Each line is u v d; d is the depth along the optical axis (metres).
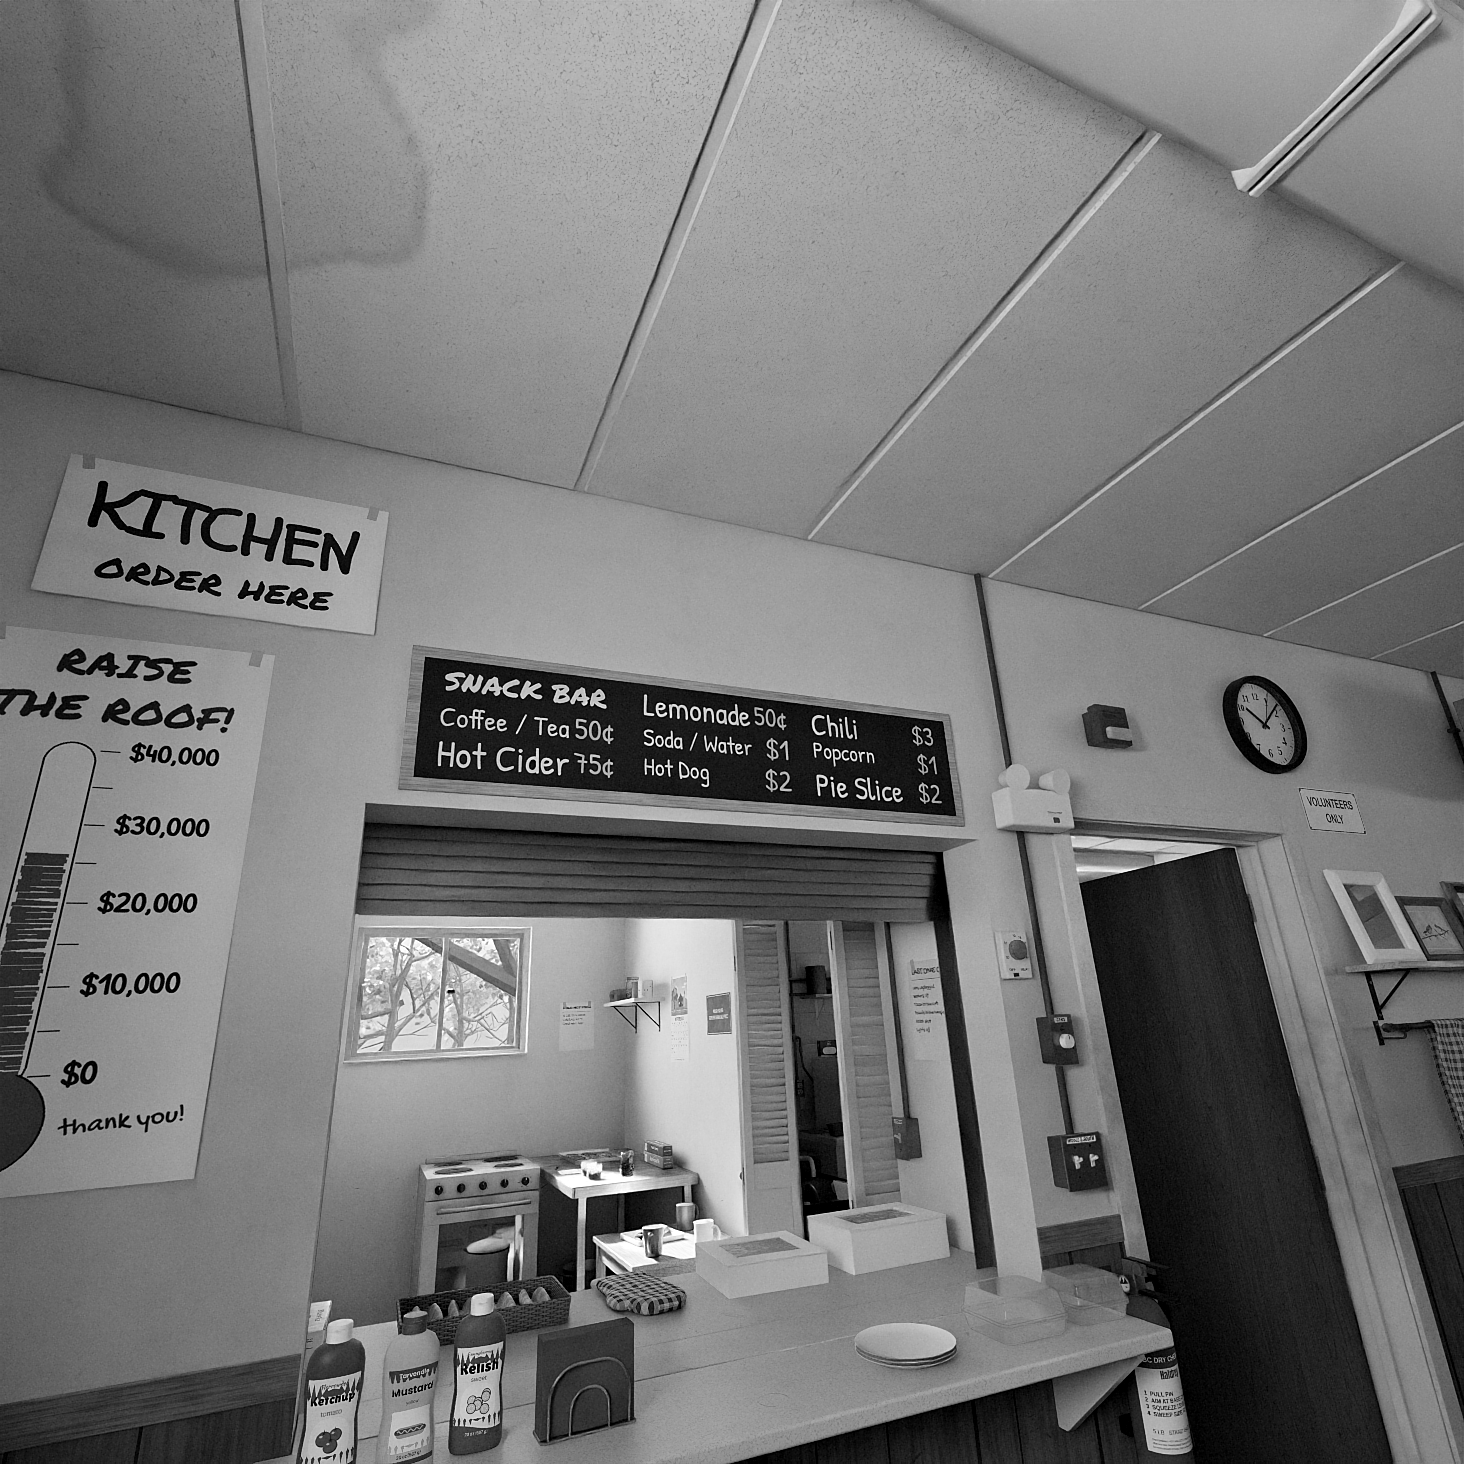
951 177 1.285
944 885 2.258
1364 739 2.967
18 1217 1.187
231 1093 1.332
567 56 1.104
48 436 1.556
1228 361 1.675
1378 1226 2.249
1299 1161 2.411
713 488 1.990
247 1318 1.248
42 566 1.473
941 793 2.104
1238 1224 2.566
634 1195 4.708
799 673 2.067
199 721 1.495
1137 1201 1.925
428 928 4.997
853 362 1.633
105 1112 1.260
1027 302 1.514
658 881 1.947
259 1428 1.211
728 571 2.086
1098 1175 1.865
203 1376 1.204
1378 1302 2.226
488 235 1.343
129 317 1.461
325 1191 4.322
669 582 2.004
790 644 2.086
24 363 1.546
